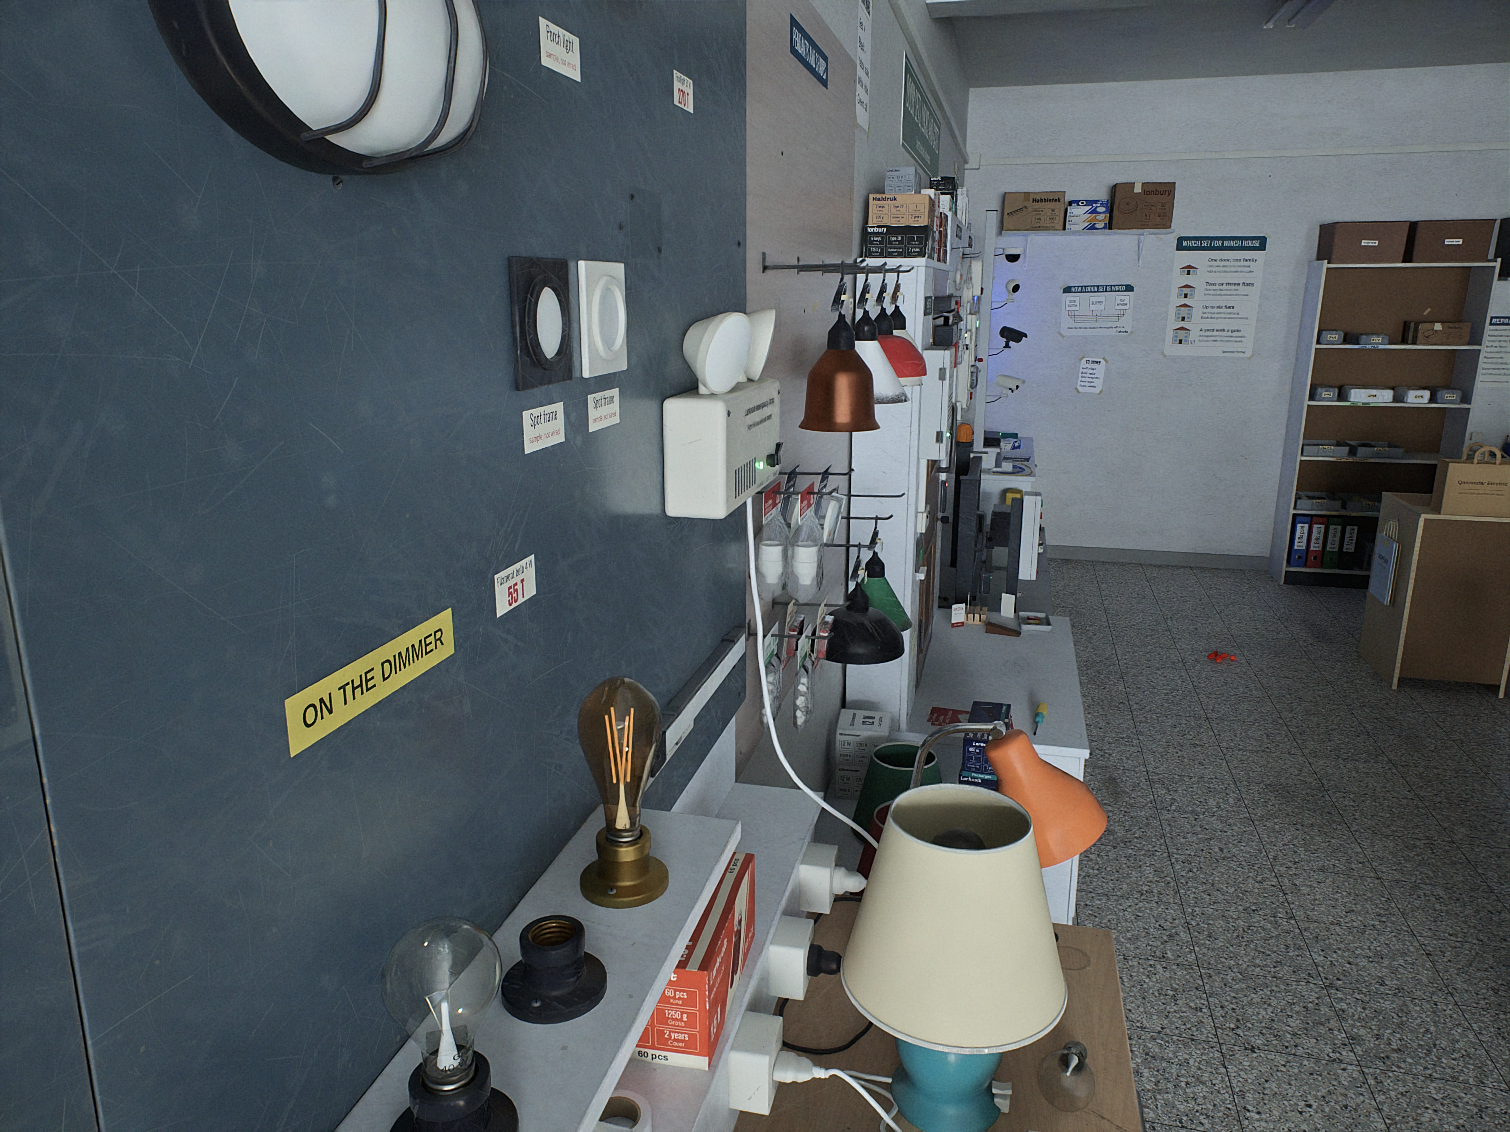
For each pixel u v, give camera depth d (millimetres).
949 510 5626
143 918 446
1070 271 6652
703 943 987
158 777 449
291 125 469
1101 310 6664
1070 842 1222
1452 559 4642
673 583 1127
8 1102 392
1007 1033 1017
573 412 843
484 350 697
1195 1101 2388
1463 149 6024
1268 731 4356
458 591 683
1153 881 3255
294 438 519
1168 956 2895
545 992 681
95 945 424
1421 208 6157
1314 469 6603
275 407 504
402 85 478
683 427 1049
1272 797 3796
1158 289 6564
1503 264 5997
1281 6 4445
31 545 385
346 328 553
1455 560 4641
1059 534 7057
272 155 492
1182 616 5860
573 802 893
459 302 662
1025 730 2754
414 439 622
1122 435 6817
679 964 957
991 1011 1013
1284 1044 2570
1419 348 6026
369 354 574
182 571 454
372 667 594
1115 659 5179
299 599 530
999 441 5791
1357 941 2973
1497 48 5553
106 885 427
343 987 588
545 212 773
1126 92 6348
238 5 427
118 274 414
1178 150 6359
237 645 489
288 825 533
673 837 894
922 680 3098
